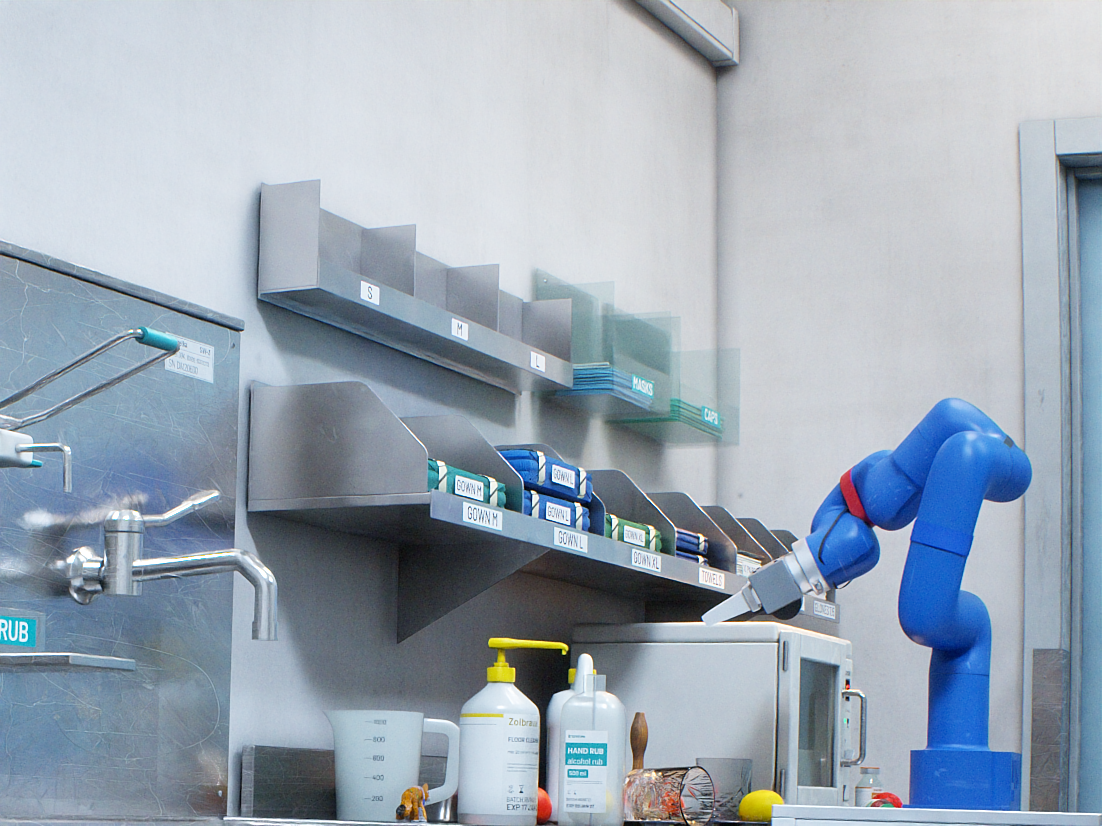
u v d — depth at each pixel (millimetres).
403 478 2807
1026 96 4028
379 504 2823
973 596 2972
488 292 3327
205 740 2718
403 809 2837
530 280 3629
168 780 2654
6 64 2482
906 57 4144
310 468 2873
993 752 2927
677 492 3762
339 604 3138
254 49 2916
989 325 4072
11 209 2502
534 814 2830
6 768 2399
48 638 2454
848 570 3087
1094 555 4077
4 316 2370
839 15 4209
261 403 2909
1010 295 4052
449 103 3382
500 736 2803
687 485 4217
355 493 2841
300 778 3009
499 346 3318
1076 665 4057
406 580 3253
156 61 2729
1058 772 3998
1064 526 4009
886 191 4169
